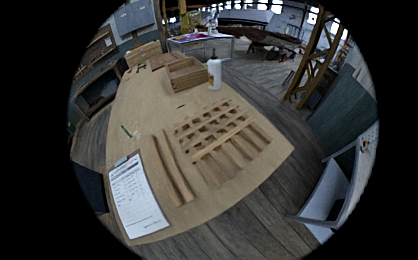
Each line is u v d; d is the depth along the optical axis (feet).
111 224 1.389
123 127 1.291
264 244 1.800
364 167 0.965
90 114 4.671
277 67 9.027
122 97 1.811
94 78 3.278
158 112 1.512
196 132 1.238
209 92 1.800
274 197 2.839
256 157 1.144
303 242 1.484
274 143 1.249
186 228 0.665
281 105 5.502
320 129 4.042
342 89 2.326
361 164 1.046
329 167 2.577
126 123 1.367
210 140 1.262
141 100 1.702
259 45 9.127
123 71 5.701
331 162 2.683
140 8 2.786
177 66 2.225
